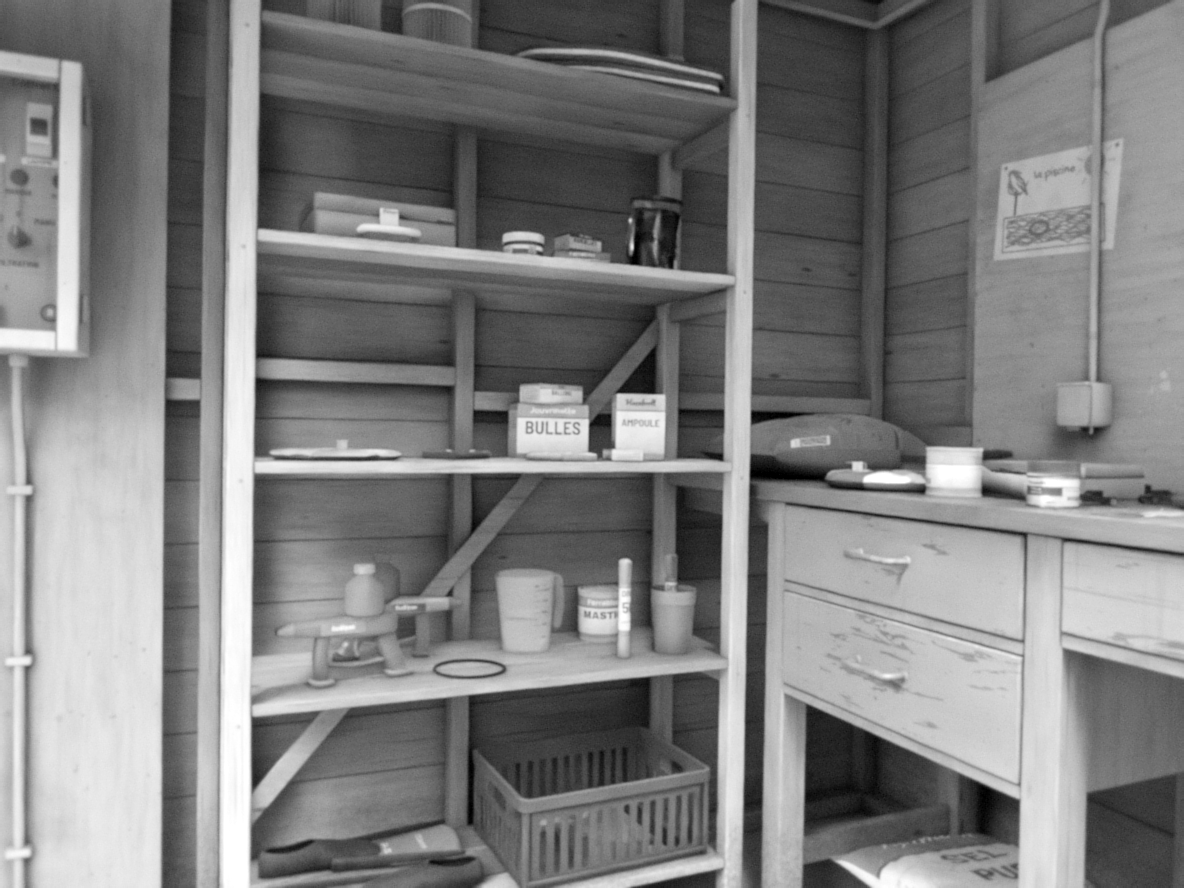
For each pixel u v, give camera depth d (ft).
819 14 7.228
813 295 7.485
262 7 5.736
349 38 4.783
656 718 6.666
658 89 5.487
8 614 5.054
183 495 5.602
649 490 6.903
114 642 5.270
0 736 5.046
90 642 5.220
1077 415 5.452
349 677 5.178
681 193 6.972
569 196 6.601
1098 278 5.521
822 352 7.532
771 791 5.734
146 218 5.302
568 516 6.639
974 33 6.550
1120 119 5.423
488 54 5.057
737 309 5.730
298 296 5.875
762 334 7.291
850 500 4.988
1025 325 6.048
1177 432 5.087
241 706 4.586
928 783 7.100
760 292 7.276
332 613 5.974
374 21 5.089
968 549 4.262
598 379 6.717
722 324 7.138
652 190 6.871
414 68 5.169
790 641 5.546
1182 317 5.066
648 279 5.572
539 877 5.319
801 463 6.124
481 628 6.387
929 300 7.150
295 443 5.863
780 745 5.654
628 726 6.865
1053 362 5.844
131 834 5.321
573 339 6.633
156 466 5.345
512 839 5.440
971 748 4.229
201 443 5.498
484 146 6.338
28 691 5.098
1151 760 4.257
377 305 6.061
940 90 7.060
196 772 5.656
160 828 5.384
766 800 5.783
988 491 4.828
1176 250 5.101
